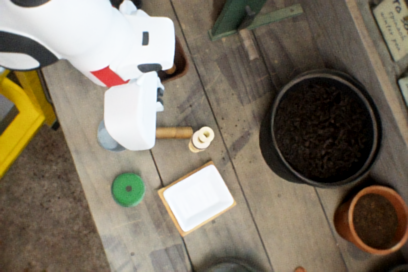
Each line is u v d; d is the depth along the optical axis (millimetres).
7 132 1597
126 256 987
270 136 938
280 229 1055
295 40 1144
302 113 980
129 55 636
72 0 534
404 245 1074
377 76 974
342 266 1066
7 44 578
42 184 1798
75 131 1013
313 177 974
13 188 1777
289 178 1022
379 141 976
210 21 1113
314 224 1071
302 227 1065
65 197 1805
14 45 577
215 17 1117
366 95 990
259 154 1077
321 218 1077
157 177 1027
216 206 1001
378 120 985
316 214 1076
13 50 580
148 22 652
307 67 1137
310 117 985
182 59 1039
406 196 1010
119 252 986
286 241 1053
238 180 1064
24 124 1612
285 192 1072
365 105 999
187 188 1010
